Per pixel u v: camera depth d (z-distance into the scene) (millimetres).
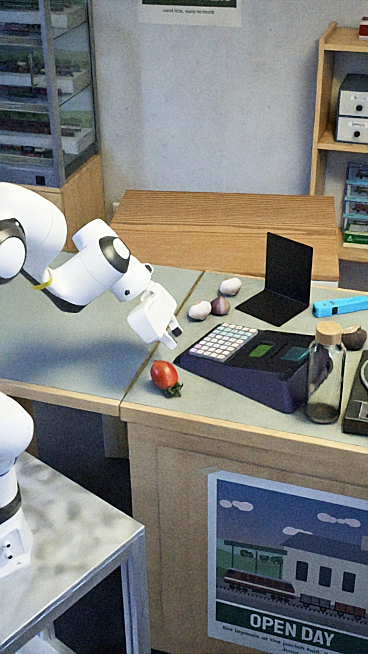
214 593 2134
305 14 3235
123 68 3578
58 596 1650
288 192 3606
